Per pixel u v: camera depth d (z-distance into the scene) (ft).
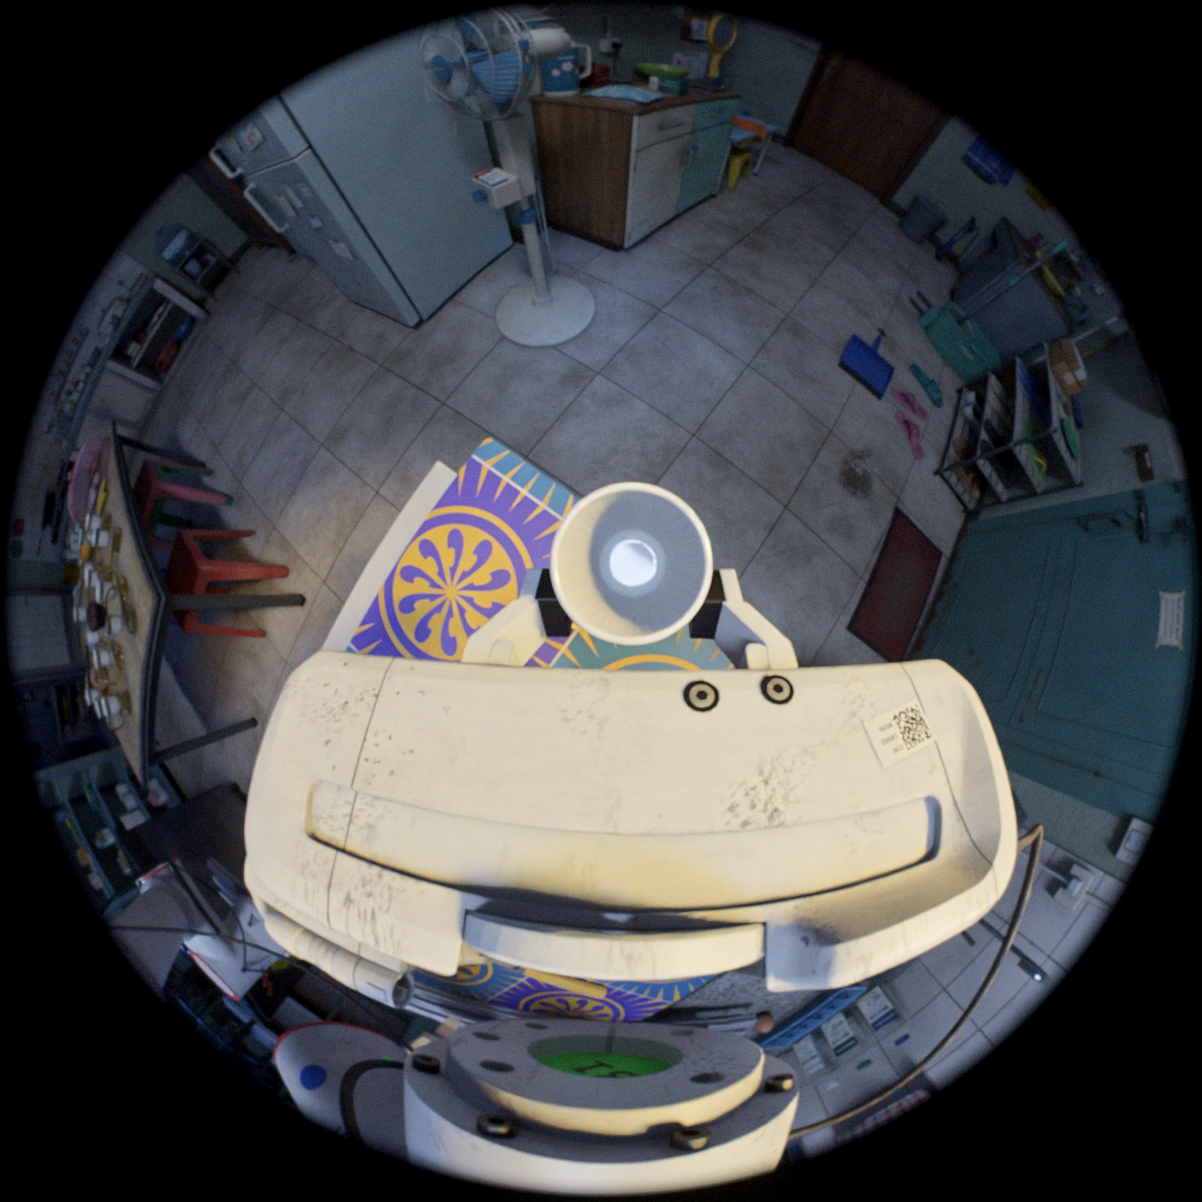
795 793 0.214
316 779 0.227
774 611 4.109
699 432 4.106
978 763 0.186
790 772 0.225
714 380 4.104
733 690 0.274
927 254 4.120
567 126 1.984
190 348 4.062
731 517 4.106
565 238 4.096
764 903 0.172
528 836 0.215
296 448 4.086
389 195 1.937
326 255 2.573
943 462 4.117
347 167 1.264
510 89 0.753
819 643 4.111
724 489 4.106
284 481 4.086
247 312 4.071
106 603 1.275
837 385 4.110
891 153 2.400
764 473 4.108
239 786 4.085
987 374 3.255
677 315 4.102
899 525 4.083
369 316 4.087
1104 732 0.882
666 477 4.103
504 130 1.281
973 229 2.524
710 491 4.105
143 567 1.634
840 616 4.112
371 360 4.089
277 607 4.087
